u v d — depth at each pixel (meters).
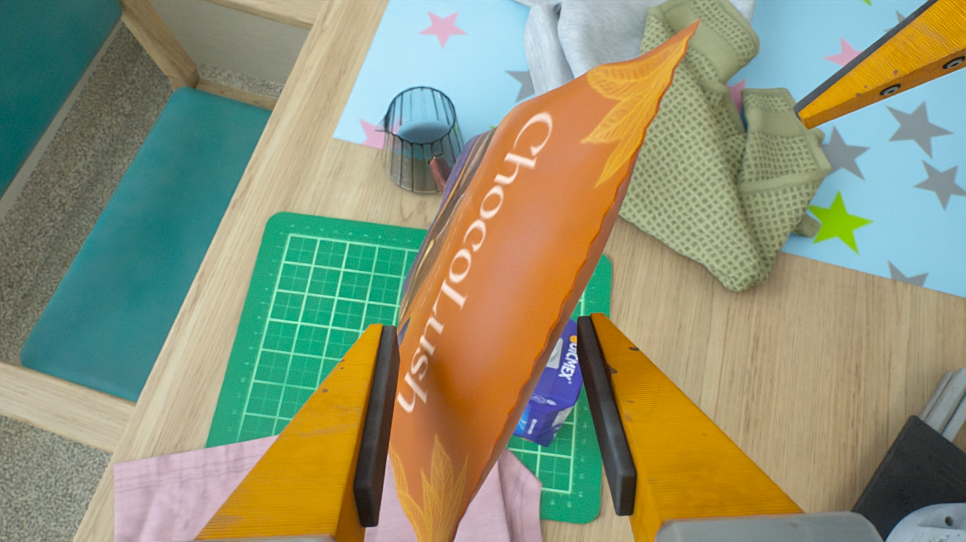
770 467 0.494
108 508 0.470
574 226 0.082
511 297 0.089
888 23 0.660
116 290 0.848
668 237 0.544
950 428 0.488
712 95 0.578
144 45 0.934
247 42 1.409
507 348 0.086
